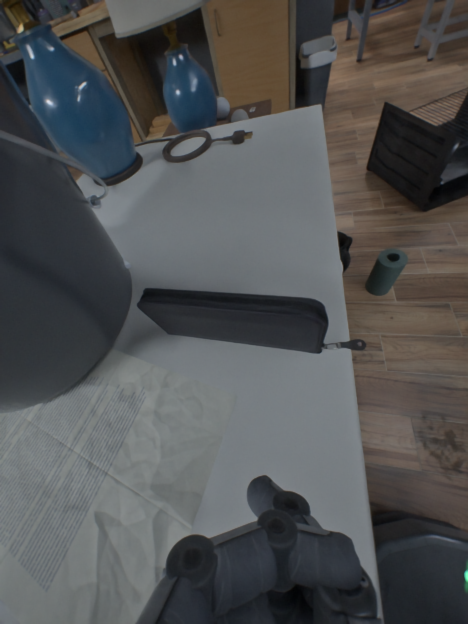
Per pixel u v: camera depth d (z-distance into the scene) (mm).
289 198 354
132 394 248
